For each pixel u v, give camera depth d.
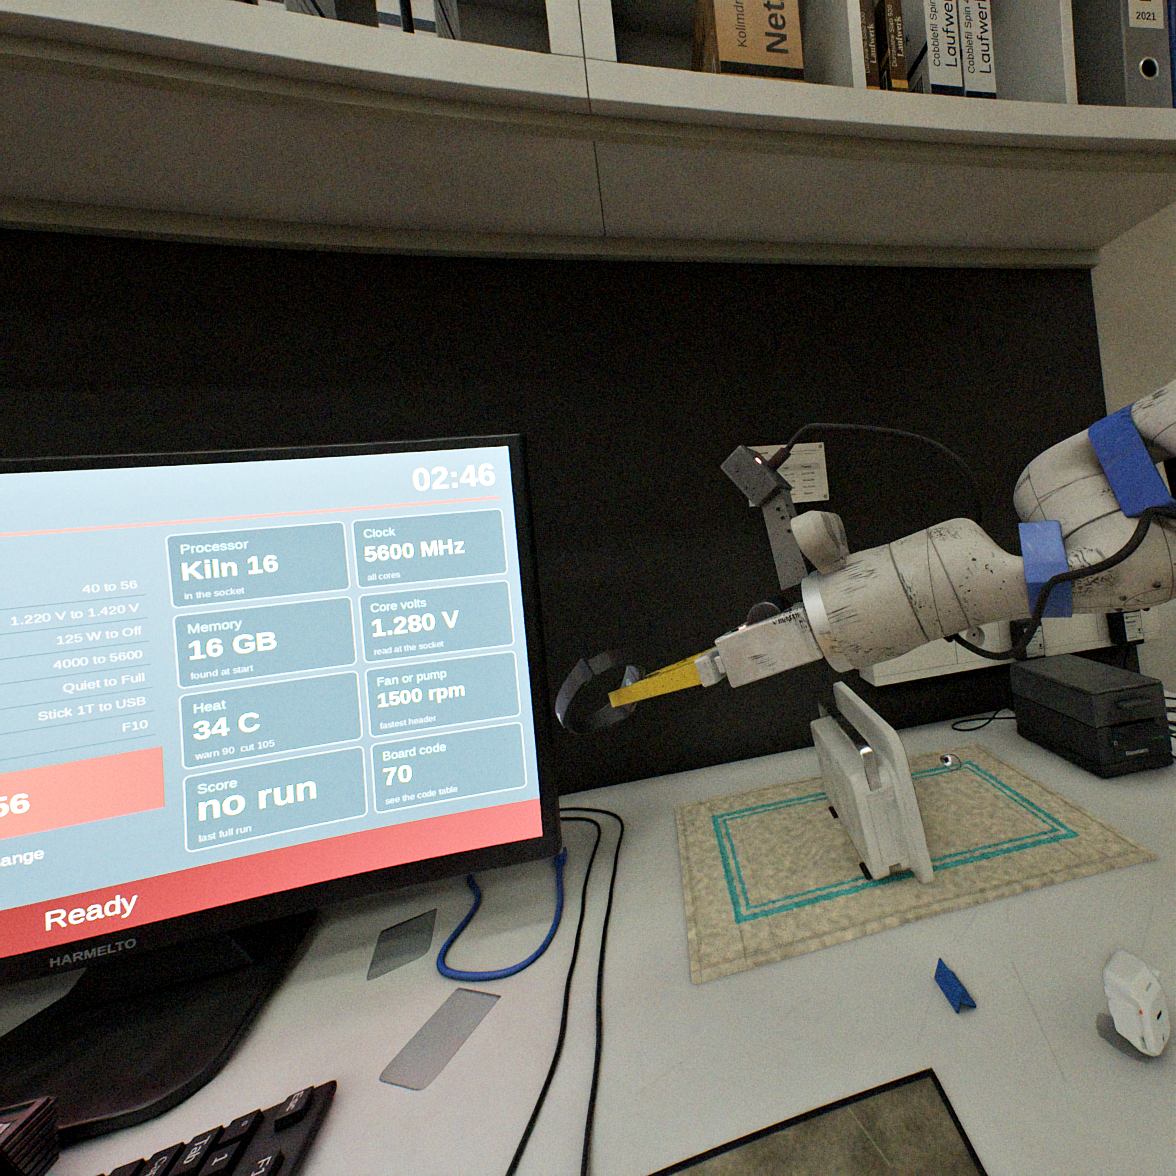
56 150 0.626
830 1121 0.346
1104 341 1.080
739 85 0.619
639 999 0.443
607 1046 0.409
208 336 0.742
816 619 0.329
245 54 0.519
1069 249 1.039
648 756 0.831
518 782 0.515
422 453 0.502
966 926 0.484
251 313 0.754
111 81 0.525
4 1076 0.451
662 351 0.875
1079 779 0.711
